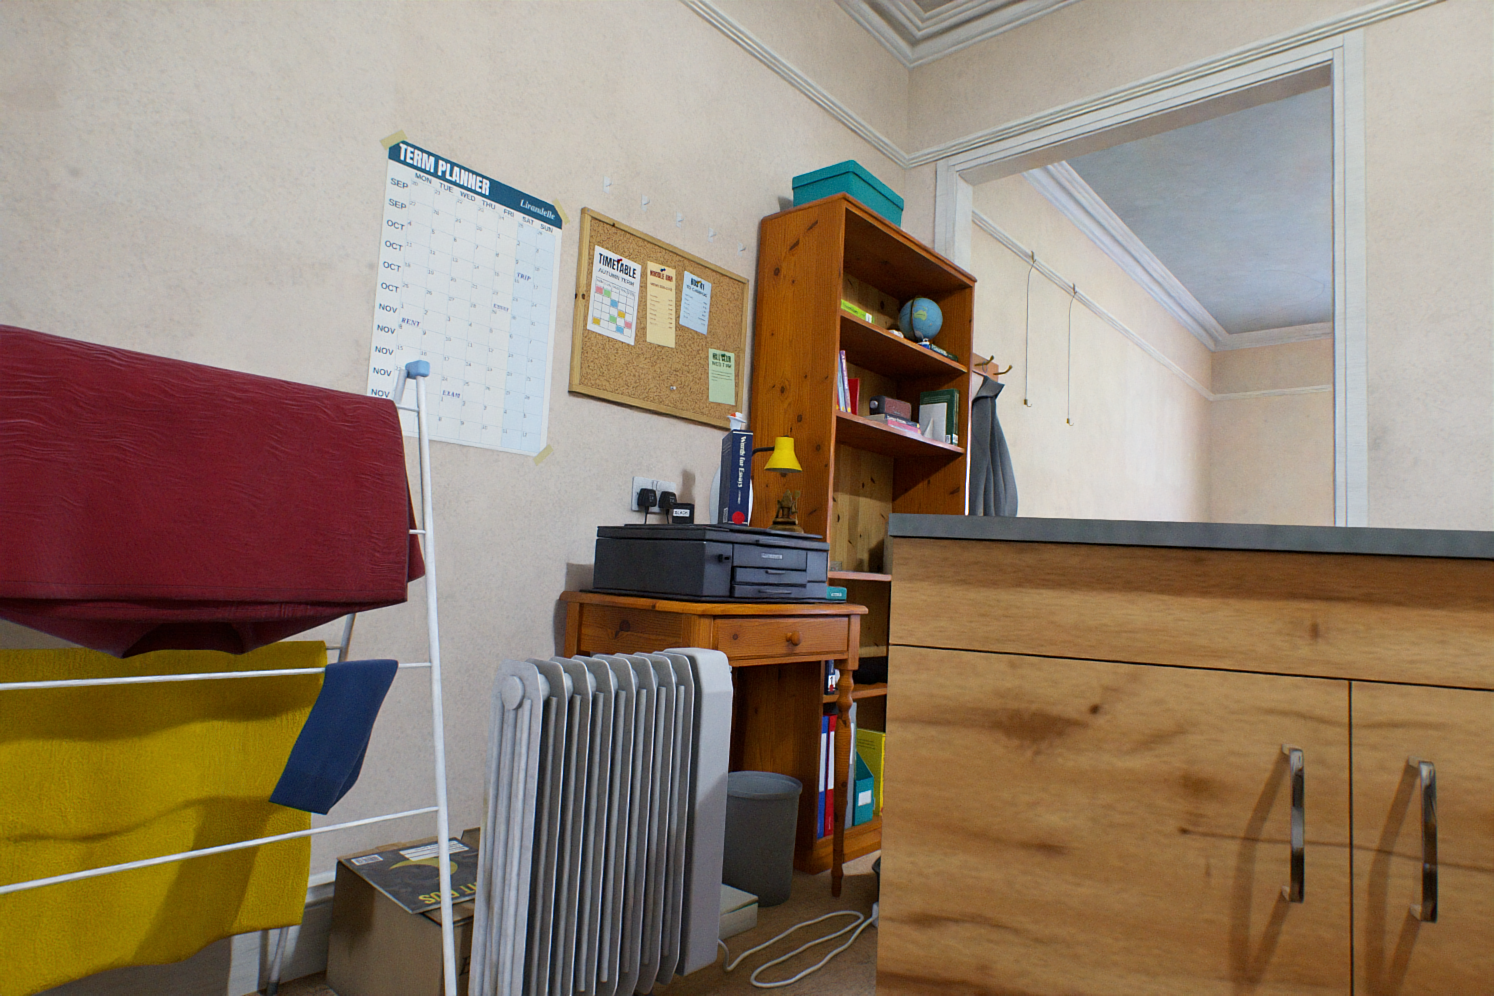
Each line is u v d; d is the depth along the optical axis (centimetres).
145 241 136.8
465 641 178.5
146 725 116.1
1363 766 89.7
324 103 158.4
